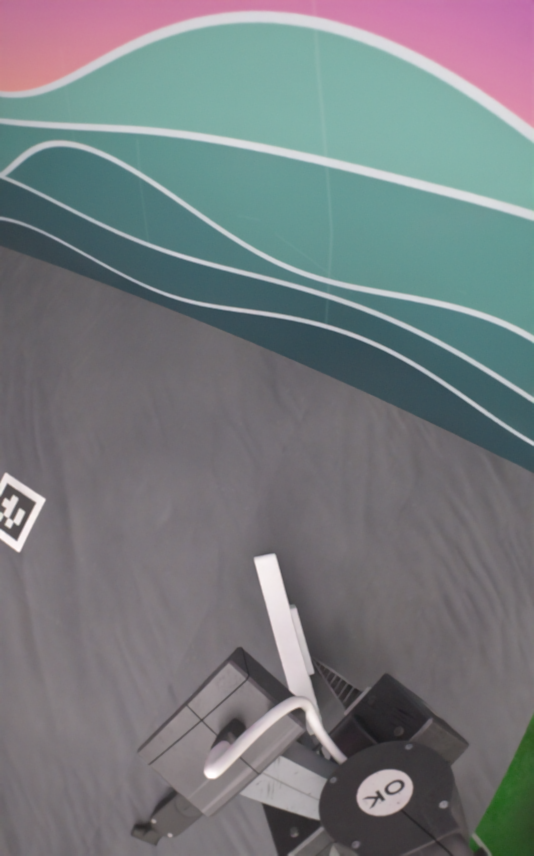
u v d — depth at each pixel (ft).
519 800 2.864
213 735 0.520
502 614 1.321
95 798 1.114
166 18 0.539
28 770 1.129
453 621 1.319
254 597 1.347
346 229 0.884
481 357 1.056
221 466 1.477
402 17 0.425
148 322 1.650
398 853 0.354
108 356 1.605
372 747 0.543
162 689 1.249
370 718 0.777
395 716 0.735
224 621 1.322
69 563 1.368
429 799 0.416
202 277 1.339
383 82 0.537
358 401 1.551
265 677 0.594
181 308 1.616
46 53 0.665
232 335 1.630
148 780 1.147
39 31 0.607
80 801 1.106
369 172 0.717
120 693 1.240
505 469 1.476
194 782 0.499
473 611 1.327
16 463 1.473
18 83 0.770
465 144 0.573
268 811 0.734
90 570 1.363
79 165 1.025
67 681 1.243
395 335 1.161
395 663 1.280
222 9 0.501
